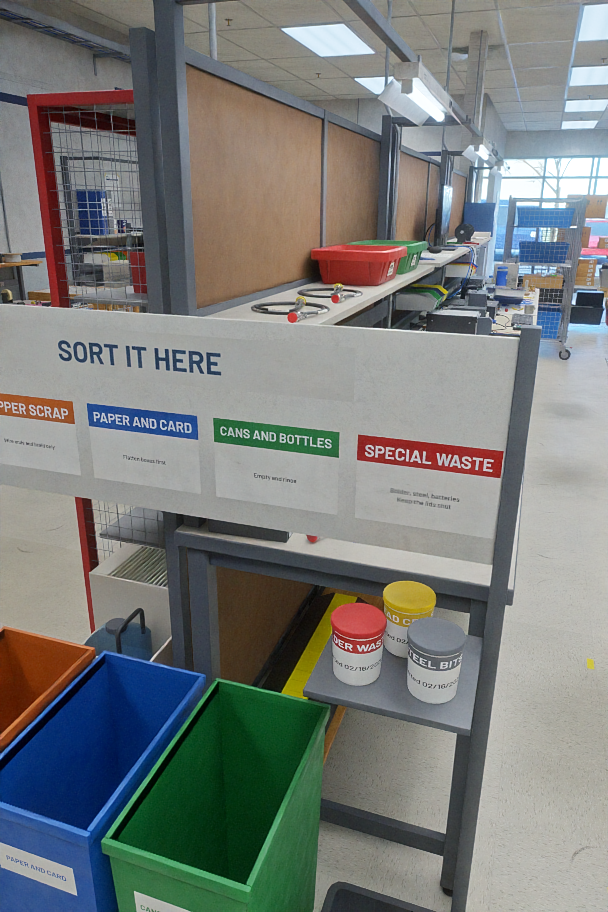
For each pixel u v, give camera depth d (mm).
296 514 1327
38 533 3442
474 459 1172
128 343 1324
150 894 1129
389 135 2851
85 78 5583
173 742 1317
